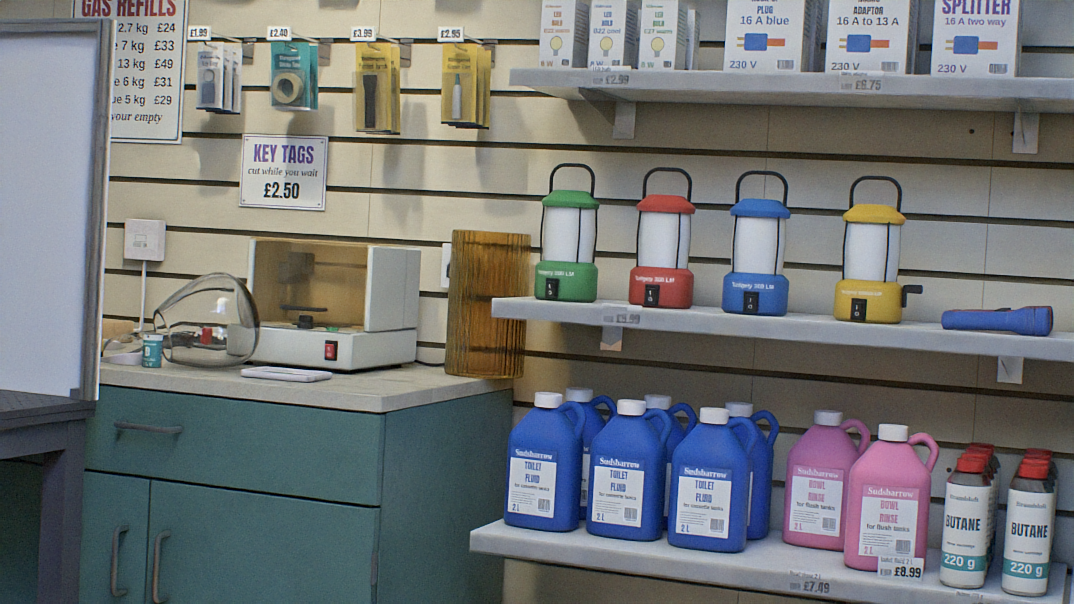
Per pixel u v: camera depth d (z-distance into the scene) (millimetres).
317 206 3134
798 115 2794
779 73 2502
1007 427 2674
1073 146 2628
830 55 2506
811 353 2793
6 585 2694
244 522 2522
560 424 2681
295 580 2491
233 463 2527
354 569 2453
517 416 2994
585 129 2936
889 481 2467
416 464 2571
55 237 2517
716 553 2568
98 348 2489
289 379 2569
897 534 2466
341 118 3117
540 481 2673
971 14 2427
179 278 3272
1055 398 2658
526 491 2686
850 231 2538
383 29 3081
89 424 2626
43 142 2523
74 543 2478
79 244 2499
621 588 2926
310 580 2481
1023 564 2349
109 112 2473
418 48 3055
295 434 2486
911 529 2462
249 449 2516
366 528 2444
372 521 2440
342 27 3113
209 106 3066
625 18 2622
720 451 2570
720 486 2564
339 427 2458
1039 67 2646
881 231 2510
